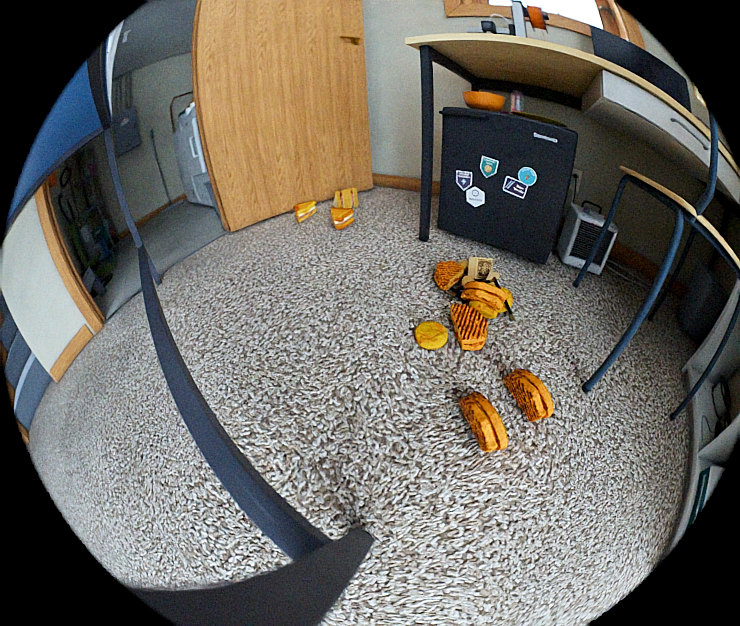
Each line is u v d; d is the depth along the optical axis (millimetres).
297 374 481
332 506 285
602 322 527
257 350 529
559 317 559
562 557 139
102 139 882
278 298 671
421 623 102
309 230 1014
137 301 718
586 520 178
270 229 1071
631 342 451
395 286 687
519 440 343
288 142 985
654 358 386
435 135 1096
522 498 260
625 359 416
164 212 2170
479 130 571
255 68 631
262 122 845
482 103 546
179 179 2286
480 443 340
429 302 631
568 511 210
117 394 377
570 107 575
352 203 1183
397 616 120
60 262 301
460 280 697
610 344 464
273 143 946
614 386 371
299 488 305
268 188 1074
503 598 113
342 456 353
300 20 527
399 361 499
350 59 823
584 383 390
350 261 797
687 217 129
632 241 707
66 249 336
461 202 768
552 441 325
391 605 140
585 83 313
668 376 322
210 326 593
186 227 1364
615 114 286
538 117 471
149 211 2085
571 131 396
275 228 1073
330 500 293
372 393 446
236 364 497
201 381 455
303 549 109
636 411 301
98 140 827
